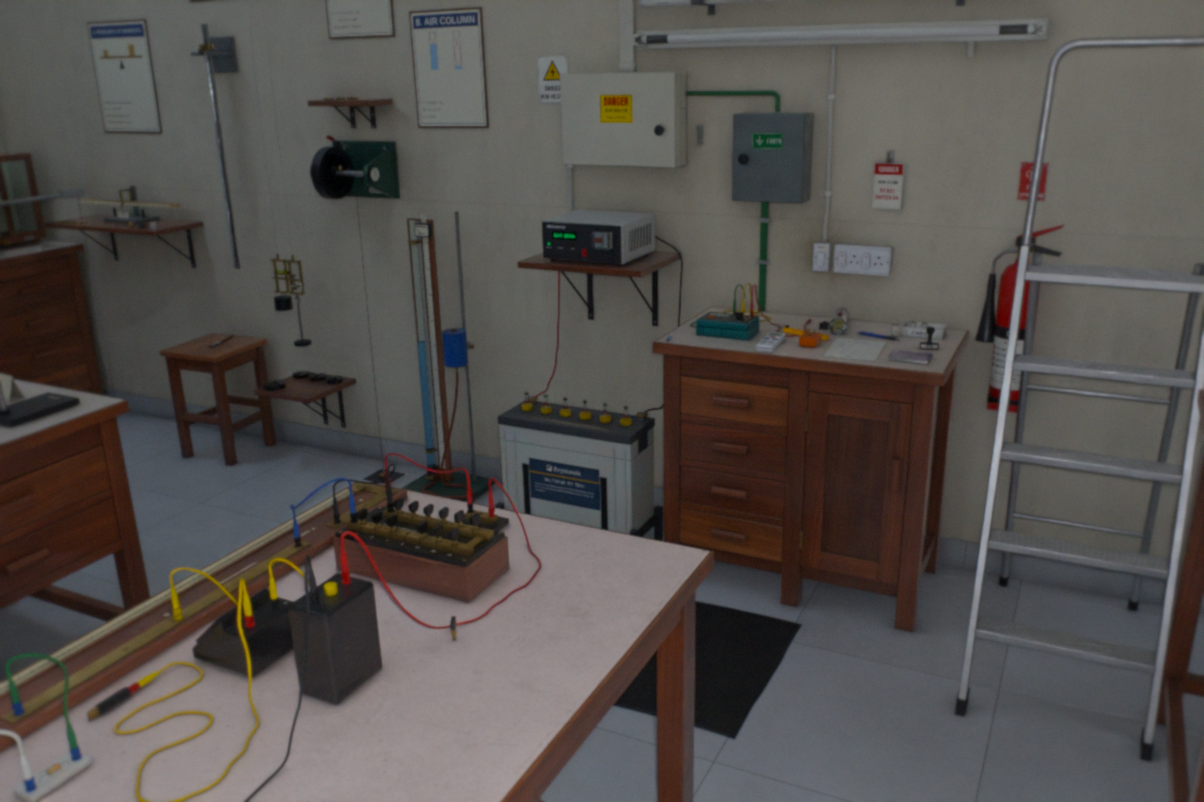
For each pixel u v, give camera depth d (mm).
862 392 2843
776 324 3210
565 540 1852
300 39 3927
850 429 2896
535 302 3804
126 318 4889
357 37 3800
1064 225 2911
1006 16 2816
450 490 3975
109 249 4744
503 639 1538
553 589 1681
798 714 2630
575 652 1500
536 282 3775
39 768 1269
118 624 1554
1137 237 2835
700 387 3063
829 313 3305
